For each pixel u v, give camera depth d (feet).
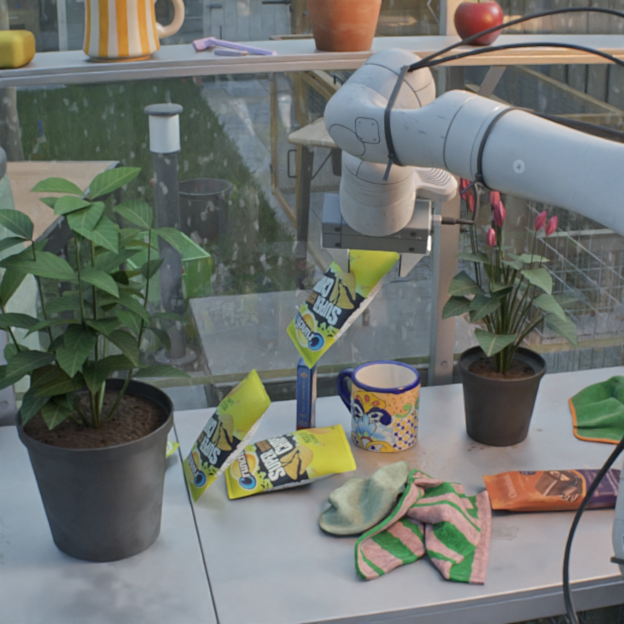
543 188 2.826
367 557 4.133
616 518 2.644
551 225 4.668
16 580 3.997
